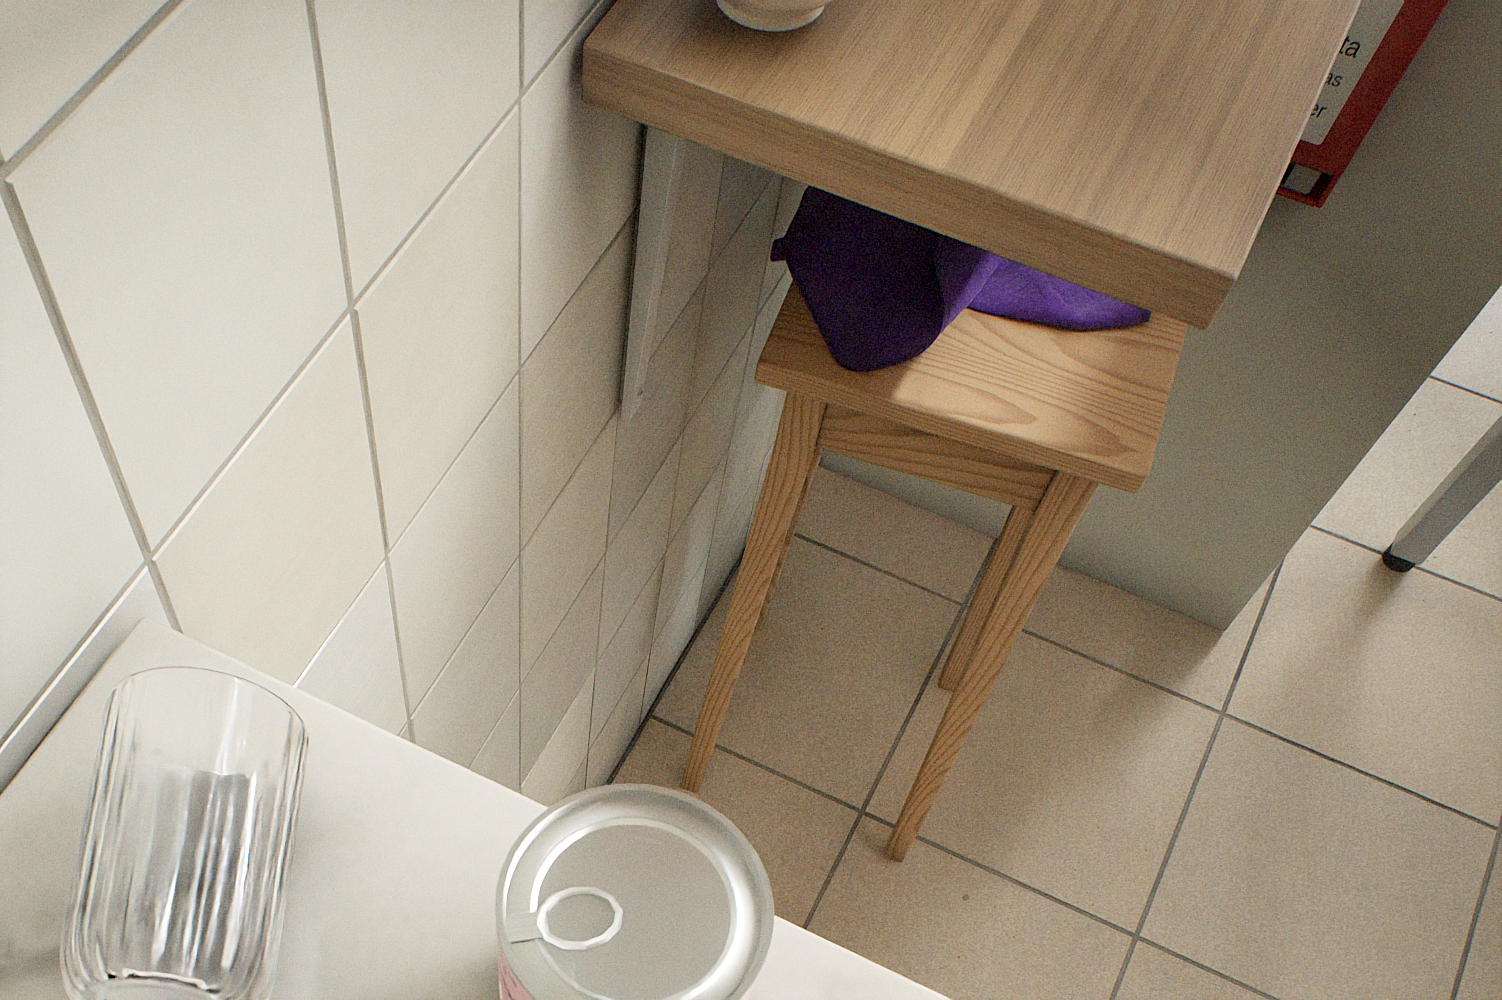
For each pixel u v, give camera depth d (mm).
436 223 568
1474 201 1093
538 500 850
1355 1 619
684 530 1277
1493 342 1768
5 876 437
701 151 834
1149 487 1467
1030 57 601
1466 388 1736
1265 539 1451
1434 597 1605
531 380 746
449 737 902
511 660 954
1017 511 1264
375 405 591
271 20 415
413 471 659
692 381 1060
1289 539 1436
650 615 1307
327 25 442
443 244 582
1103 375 931
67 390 407
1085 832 1476
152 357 436
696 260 926
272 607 589
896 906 1438
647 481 1071
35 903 434
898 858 1453
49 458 413
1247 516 1438
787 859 1459
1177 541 1508
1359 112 1037
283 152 451
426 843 444
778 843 1466
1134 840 1472
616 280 799
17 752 467
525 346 717
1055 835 1474
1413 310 1185
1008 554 1318
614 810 363
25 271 370
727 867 357
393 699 776
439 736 881
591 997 341
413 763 455
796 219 1002
